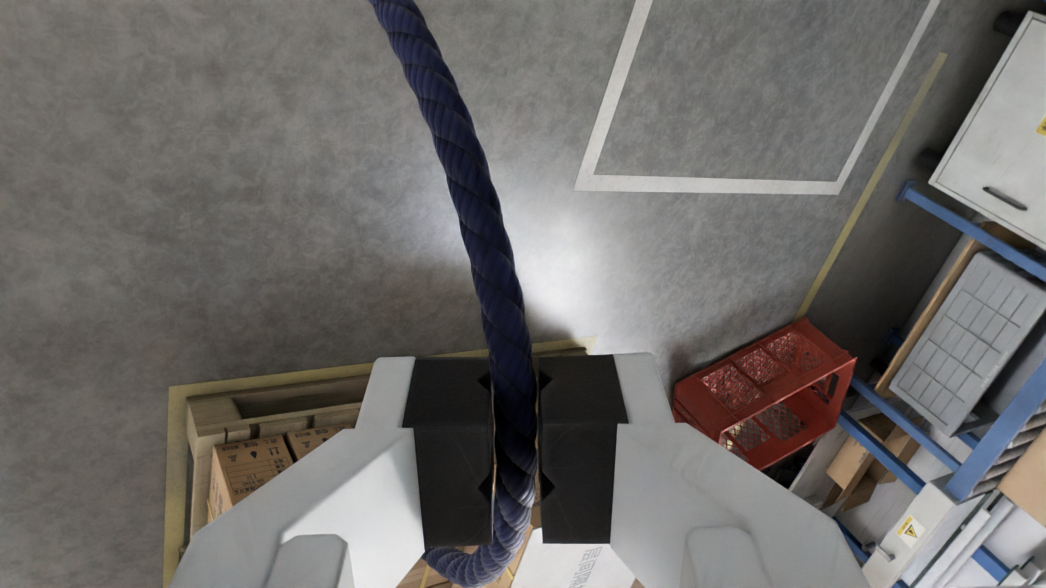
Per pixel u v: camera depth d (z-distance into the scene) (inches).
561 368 3.66
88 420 62.25
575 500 3.46
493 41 60.38
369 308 70.04
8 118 46.91
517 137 67.01
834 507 139.31
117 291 57.02
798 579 2.43
